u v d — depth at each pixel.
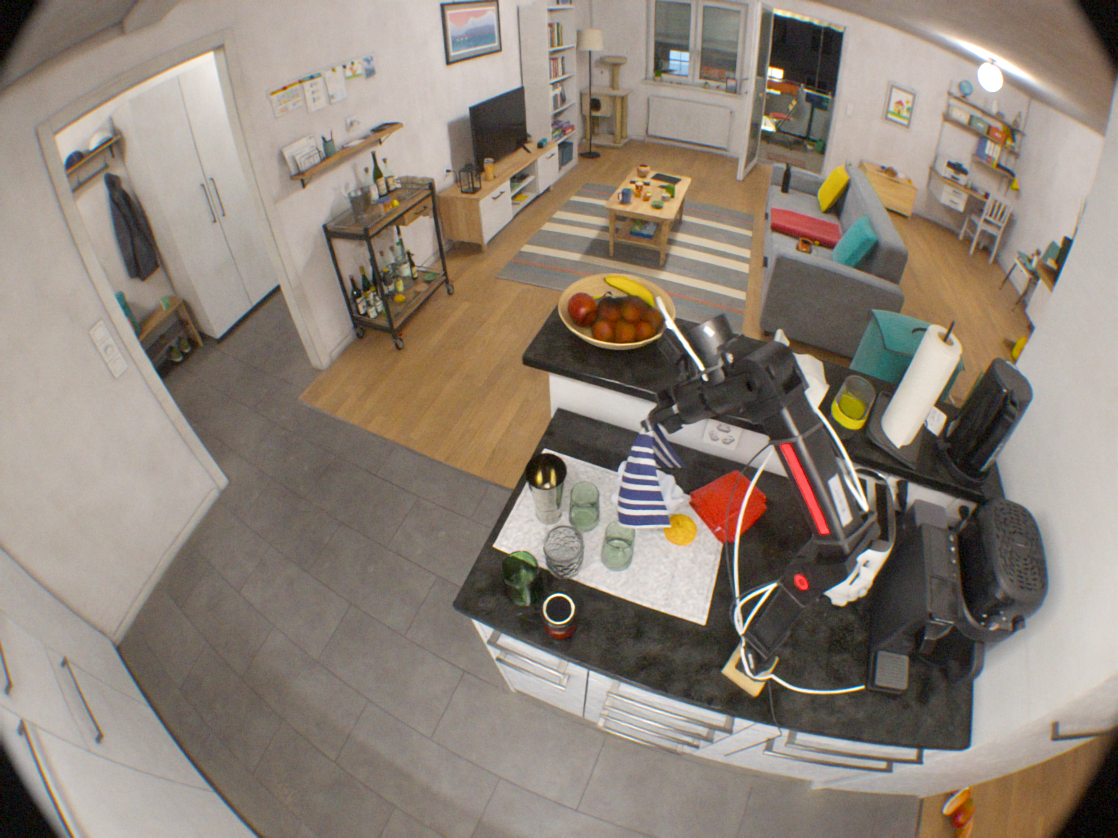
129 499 1.554
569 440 1.191
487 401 2.579
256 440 2.423
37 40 0.399
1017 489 0.690
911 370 0.783
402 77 2.650
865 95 4.233
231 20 1.357
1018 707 0.441
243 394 2.708
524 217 4.218
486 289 3.363
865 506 0.482
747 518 0.983
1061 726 0.356
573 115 4.876
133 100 1.687
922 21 2.186
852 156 4.851
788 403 0.473
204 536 1.956
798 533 0.969
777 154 5.941
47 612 0.894
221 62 1.456
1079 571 0.405
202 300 2.831
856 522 0.460
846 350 2.621
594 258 3.612
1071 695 0.308
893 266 2.262
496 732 1.437
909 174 4.553
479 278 3.476
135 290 2.586
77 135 1.610
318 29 1.867
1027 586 0.484
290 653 1.594
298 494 2.163
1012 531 0.565
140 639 1.495
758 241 3.864
